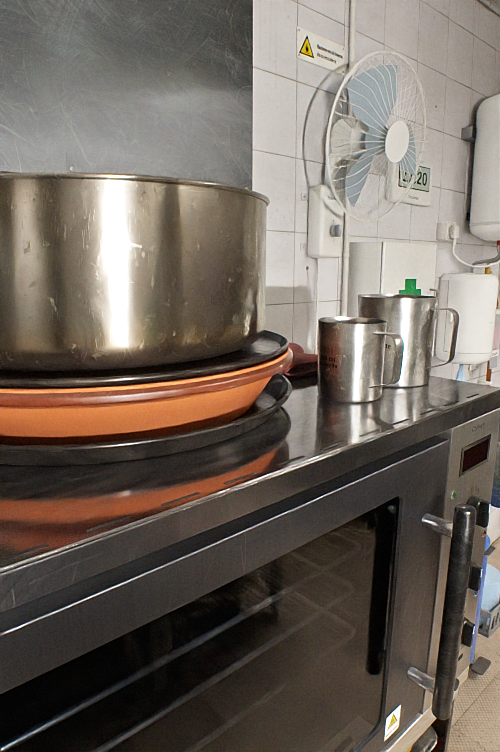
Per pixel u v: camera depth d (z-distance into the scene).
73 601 0.338
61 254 0.437
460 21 1.877
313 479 0.484
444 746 0.891
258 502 0.439
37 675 0.326
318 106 1.456
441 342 1.978
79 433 0.469
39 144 0.979
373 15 1.551
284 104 1.372
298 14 1.354
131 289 0.457
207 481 0.427
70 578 0.332
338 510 0.519
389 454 0.567
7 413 0.448
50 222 0.430
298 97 1.401
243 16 1.237
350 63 1.494
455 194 2.030
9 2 0.900
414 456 0.604
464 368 2.310
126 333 0.463
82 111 1.022
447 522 0.623
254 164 1.337
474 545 0.773
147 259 0.458
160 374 0.452
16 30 0.916
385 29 1.599
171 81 1.140
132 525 0.358
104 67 1.036
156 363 0.494
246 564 0.441
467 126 2.017
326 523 0.509
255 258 0.563
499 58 2.114
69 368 0.470
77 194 0.429
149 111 1.117
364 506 0.550
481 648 2.083
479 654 2.050
